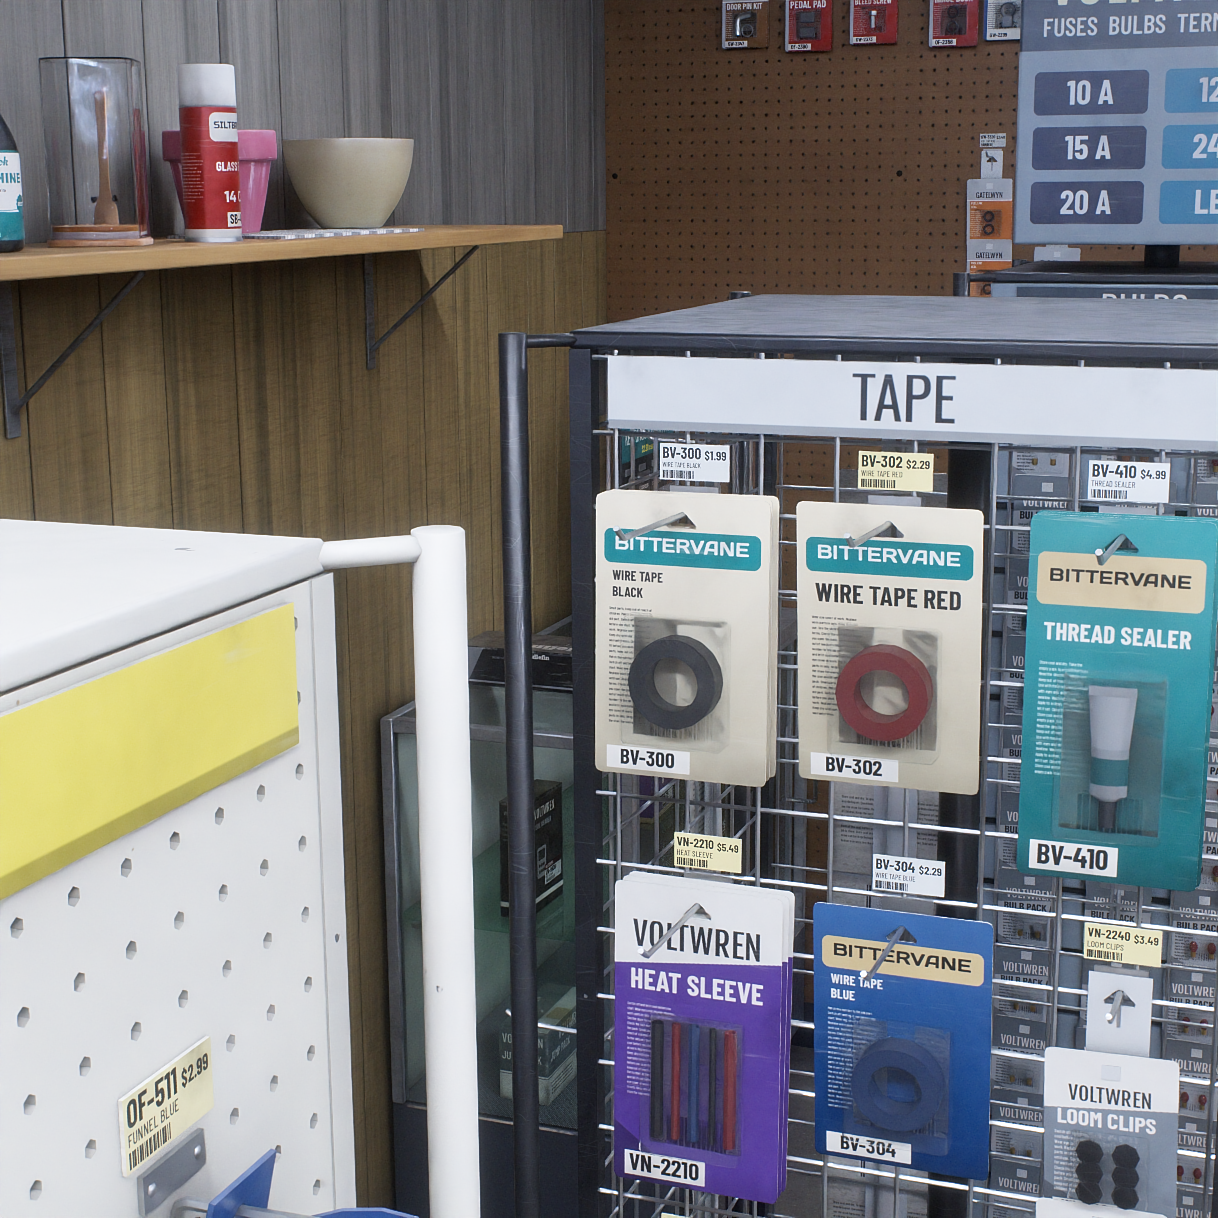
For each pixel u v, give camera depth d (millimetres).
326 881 691
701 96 3938
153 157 2540
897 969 1322
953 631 1266
